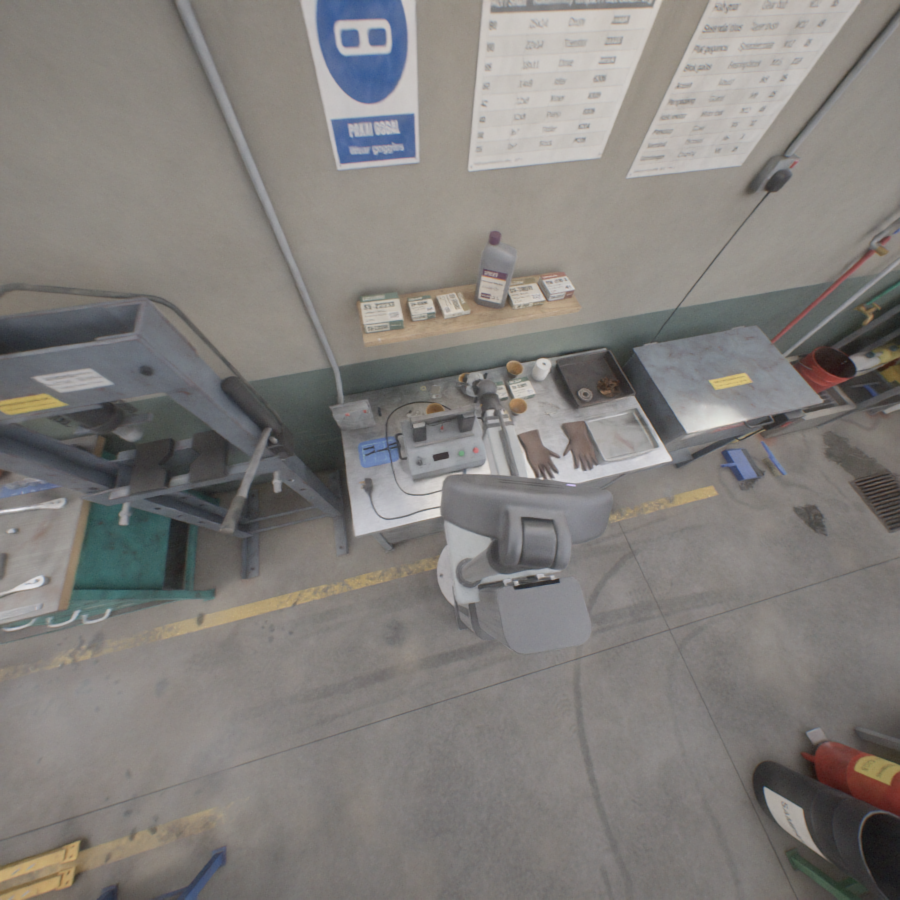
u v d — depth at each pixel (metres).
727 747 1.679
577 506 0.369
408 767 1.611
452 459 1.315
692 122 0.855
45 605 1.086
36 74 0.548
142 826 1.498
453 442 1.302
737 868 1.492
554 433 1.481
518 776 1.608
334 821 1.522
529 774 1.612
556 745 1.663
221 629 1.844
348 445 1.427
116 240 0.784
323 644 1.826
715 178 1.016
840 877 1.488
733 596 1.993
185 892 1.269
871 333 2.444
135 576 1.481
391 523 1.285
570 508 0.368
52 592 1.103
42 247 0.761
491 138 0.780
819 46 0.774
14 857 1.445
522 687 1.765
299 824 1.514
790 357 2.450
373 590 1.953
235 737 1.643
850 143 1.020
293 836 1.497
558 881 1.459
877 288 1.866
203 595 1.837
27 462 0.881
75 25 0.517
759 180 1.040
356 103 0.671
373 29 0.590
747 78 0.797
